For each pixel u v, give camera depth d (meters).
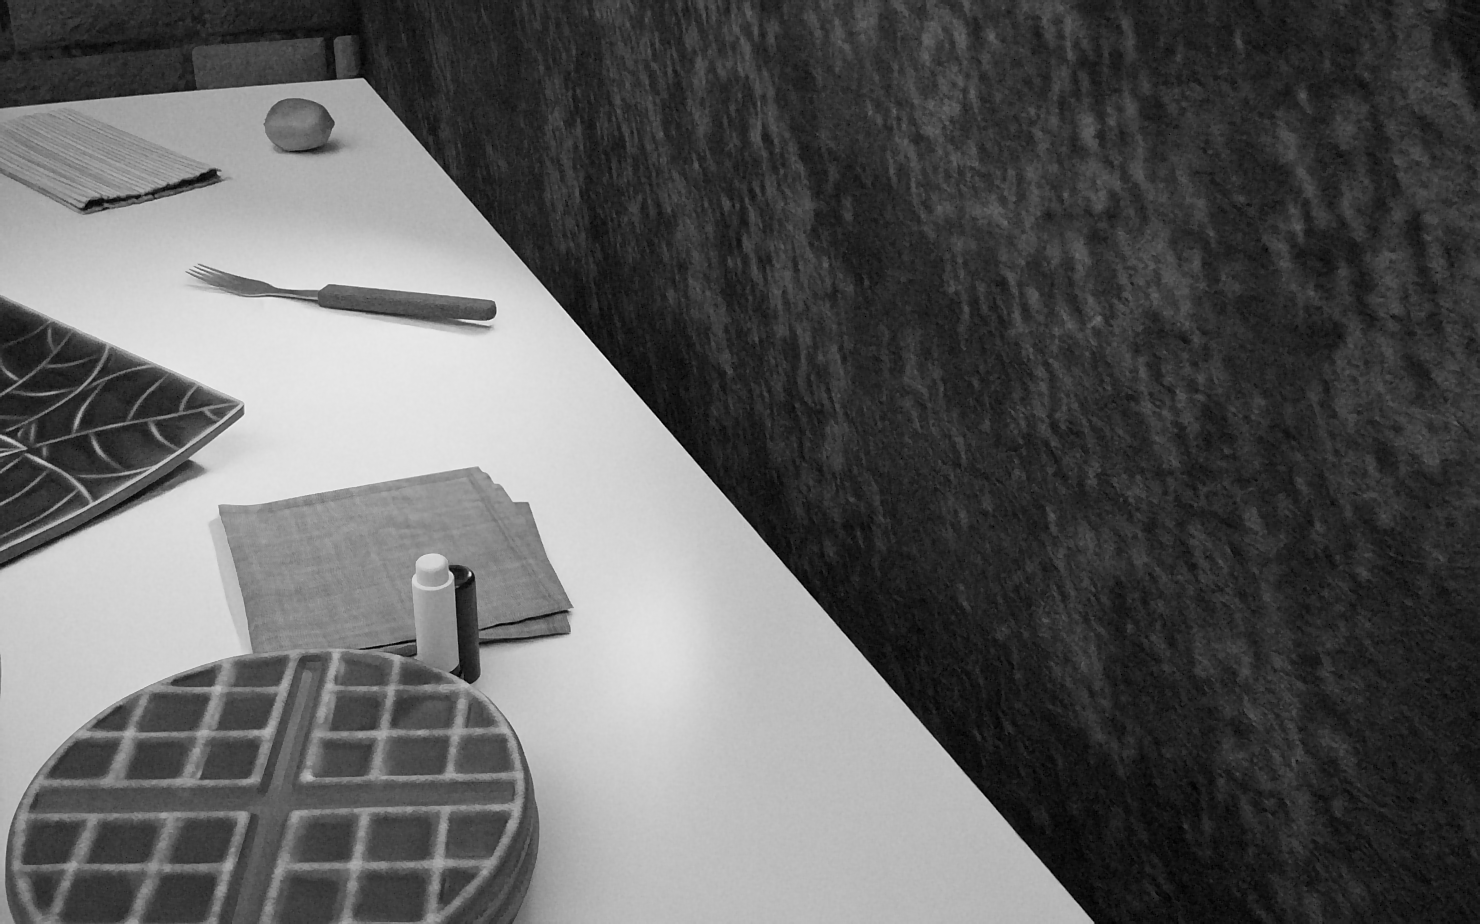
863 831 0.550
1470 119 0.578
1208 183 0.720
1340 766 0.711
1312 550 0.702
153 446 0.753
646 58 1.333
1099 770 0.895
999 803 1.010
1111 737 0.878
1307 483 0.697
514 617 0.653
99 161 1.175
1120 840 0.889
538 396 0.855
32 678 0.613
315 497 0.742
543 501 0.751
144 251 1.028
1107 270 0.801
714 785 0.569
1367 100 0.623
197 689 0.550
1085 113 0.794
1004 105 0.858
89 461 0.746
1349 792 0.709
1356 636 0.687
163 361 0.878
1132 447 0.809
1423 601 0.647
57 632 0.641
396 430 0.812
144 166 1.160
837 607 1.183
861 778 0.575
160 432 0.762
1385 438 0.650
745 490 1.310
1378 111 0.619
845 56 1.012
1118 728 0.870
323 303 0.952
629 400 0.854
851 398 1.095
